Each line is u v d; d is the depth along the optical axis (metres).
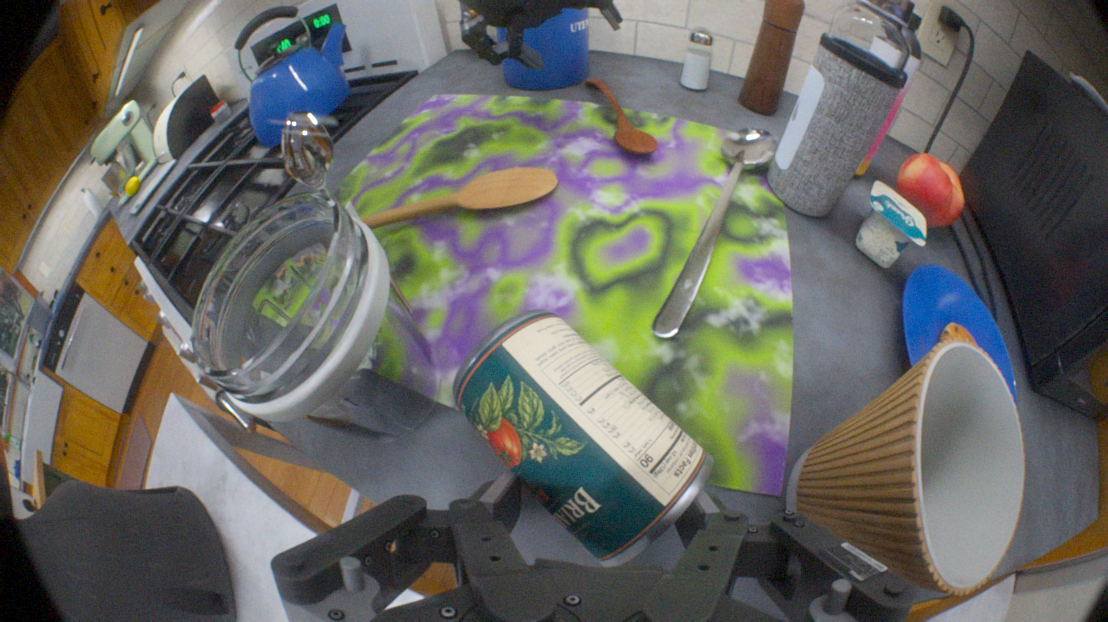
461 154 0.318
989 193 0.235
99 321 0.687
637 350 0.207
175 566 0.111
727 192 0.252
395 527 0.074
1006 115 0.164
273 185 0.405
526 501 0.165
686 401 0.190
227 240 0.346
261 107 0.341
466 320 0.220
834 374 0.191
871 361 0.193
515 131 0.335
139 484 0.715
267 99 0.338
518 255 0.247
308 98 0.378
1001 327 0.193
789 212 0.269
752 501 0.157
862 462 0.094
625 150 0.311
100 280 0.679
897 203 0.209
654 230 0.256
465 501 0.095
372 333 0.109
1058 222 0.104
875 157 0.333
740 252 0.244
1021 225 0.175
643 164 0.299
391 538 0.071
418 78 0.454
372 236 0.122
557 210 0.269
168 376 1.114
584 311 0.222
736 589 0.132
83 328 0.548
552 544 0.153
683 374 0.198
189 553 0.139
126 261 0.880
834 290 0.225
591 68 0.426
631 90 0.384
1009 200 0.194
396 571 0.075
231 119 0.588
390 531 0.071
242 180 0.365
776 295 0.224
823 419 0.177
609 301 0.225
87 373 0.565
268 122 0.359
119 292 0.851
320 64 0.377
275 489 0.264
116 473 0.683
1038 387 0.129
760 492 0.159
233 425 0.385
